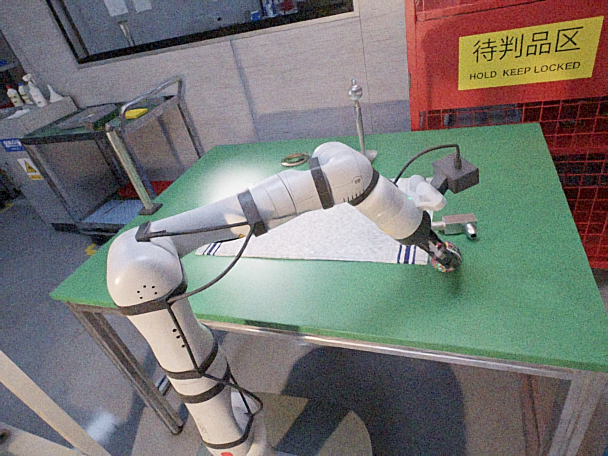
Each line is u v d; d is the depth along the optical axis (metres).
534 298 0.672
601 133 1.313
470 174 0.614
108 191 2.960
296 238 0.963
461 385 1.343
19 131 2.405
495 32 1.131
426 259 0.803
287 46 1.963
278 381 1.511
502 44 1.143
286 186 0.531
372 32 1.790
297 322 0.743
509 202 0.906
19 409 1.671
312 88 2.053
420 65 1.254
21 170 2.654
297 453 0.982
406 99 1.921
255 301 0.816
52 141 2.149
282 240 0.969
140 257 0.470
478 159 1.095
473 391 1.317
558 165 1.866
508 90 1.211
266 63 2.055
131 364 1.209
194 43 2.123
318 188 0.532
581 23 1.053
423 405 1.314
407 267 0.802
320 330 0.722
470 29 1.148
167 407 1.350
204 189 1.321
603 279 1.576
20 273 2.623
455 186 0.619
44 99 2.510
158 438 1.423
